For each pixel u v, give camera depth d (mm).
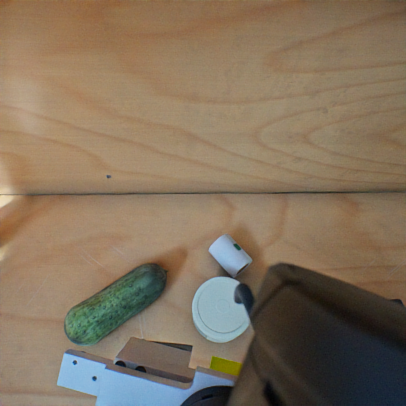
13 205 476
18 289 406
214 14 258
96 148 400
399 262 456
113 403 149
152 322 392
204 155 422
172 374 158
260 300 53
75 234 454
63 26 261
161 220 475
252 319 54
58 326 383
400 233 484
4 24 258
